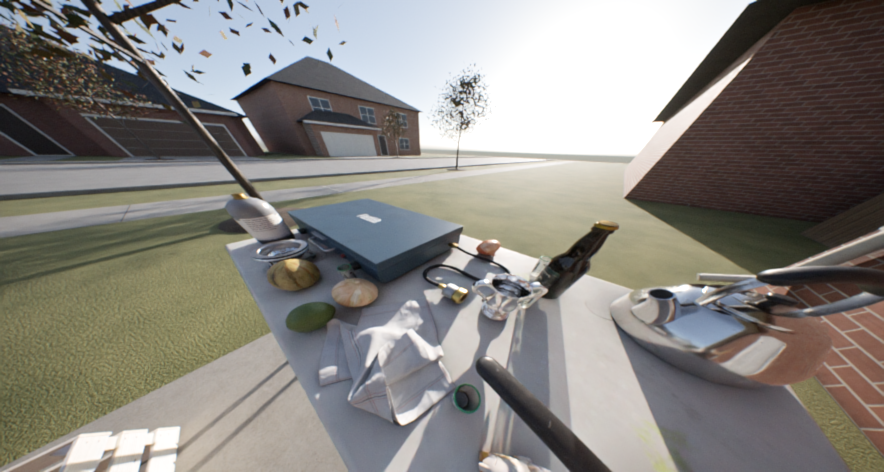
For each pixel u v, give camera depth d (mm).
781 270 197
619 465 181
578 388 239
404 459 180
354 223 514
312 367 253
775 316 214
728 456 189
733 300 237
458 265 486
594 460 128
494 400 225
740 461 186
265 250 439
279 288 361
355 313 337
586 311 357
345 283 329
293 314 274
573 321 335
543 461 182
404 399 222
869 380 701
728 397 235
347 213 589
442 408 217
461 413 213
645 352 286
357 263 410
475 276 446
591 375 254
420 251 429
